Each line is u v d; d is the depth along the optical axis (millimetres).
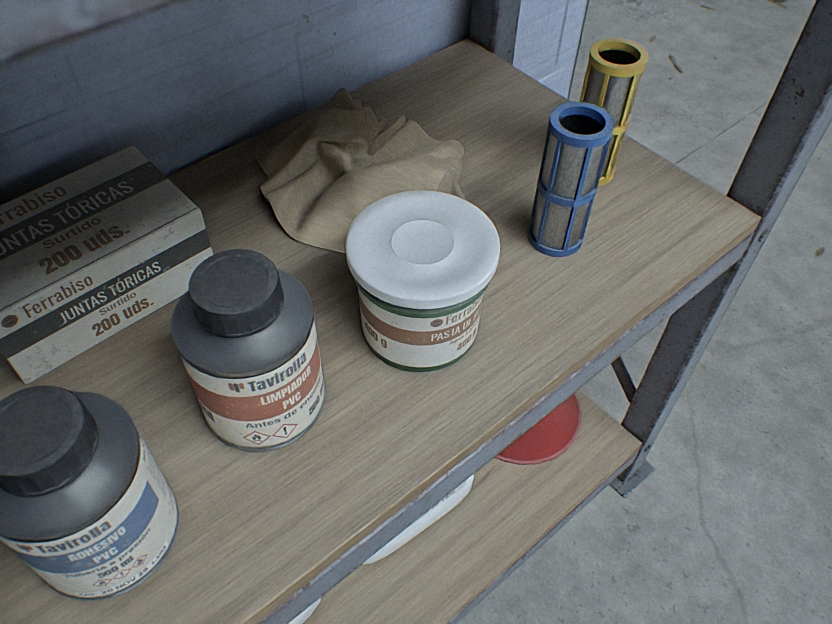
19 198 528
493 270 464
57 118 569
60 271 483
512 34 795
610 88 576
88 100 575
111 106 593
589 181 540
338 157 624
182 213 520
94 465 360
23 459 336
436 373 520
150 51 584
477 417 497
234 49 636
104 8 151
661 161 674
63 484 347
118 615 411
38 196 529
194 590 421
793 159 582
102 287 503
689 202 639
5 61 145
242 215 621
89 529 356
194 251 543
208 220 616
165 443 481
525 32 892
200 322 410
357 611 800
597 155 522
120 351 528
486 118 713
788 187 619
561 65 992
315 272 580
